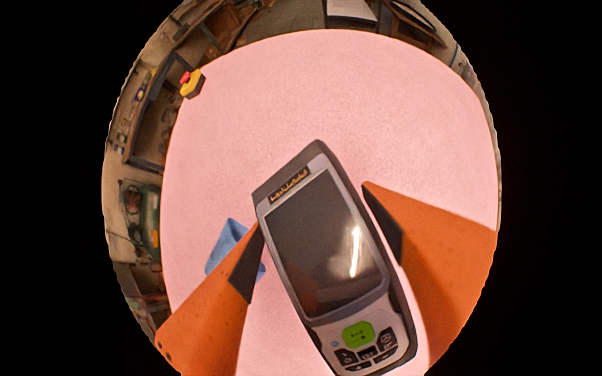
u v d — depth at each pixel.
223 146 0.293
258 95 0.292
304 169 0.073
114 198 0.436
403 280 0.190
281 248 0.072
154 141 1.076
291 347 0.210
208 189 0.288
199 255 0.275
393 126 0.225
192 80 0.303
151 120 0.954
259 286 0.239
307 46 0.288
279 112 0.274
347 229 0.062
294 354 0.206
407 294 0.183
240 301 0.050
